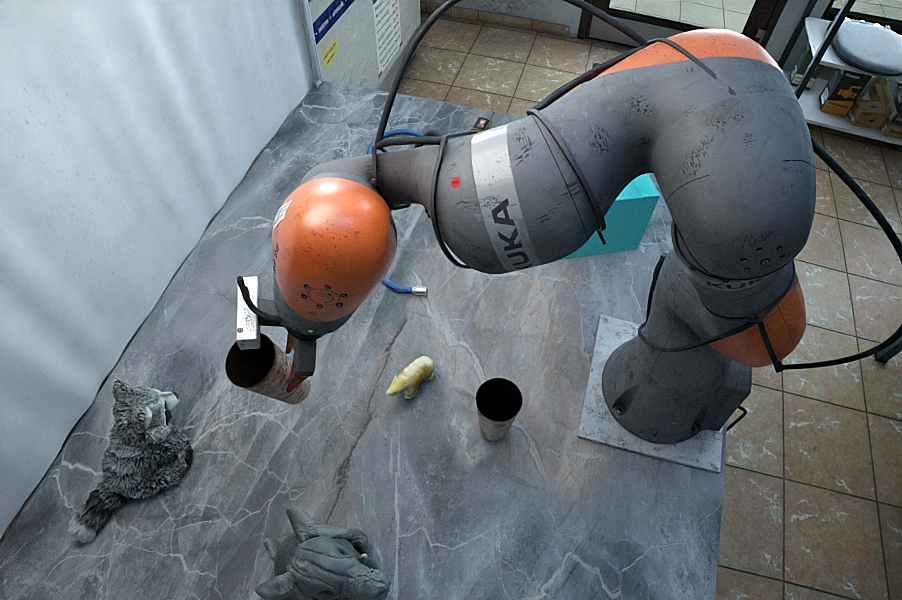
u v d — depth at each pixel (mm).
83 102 901
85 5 849
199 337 1185
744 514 1650
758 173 386
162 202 1174
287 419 1083
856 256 2256
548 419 1090
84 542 918
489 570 928
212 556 929
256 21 1326
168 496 987
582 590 908
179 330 1194
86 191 957
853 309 2097
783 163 383
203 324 1204
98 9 876
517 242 475
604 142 455
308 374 687
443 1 3228
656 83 442
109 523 953
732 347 743
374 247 514
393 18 2486
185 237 1285
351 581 723
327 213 498
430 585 913
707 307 704
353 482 1015
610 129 454
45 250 900
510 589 910
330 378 1136
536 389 1126
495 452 1051
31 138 819
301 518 788
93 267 1018
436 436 1069
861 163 2608
